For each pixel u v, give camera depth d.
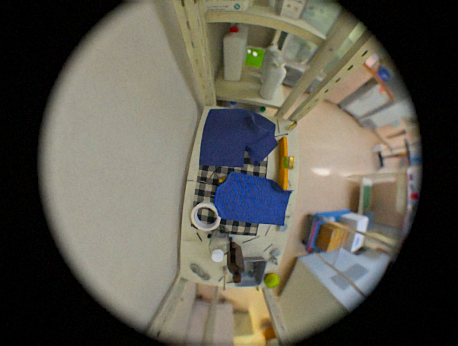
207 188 0.339
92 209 0.062
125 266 0.087
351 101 0.836
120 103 0.093
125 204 0.126
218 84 0.499
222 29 0.355
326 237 0.547
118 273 0.065
